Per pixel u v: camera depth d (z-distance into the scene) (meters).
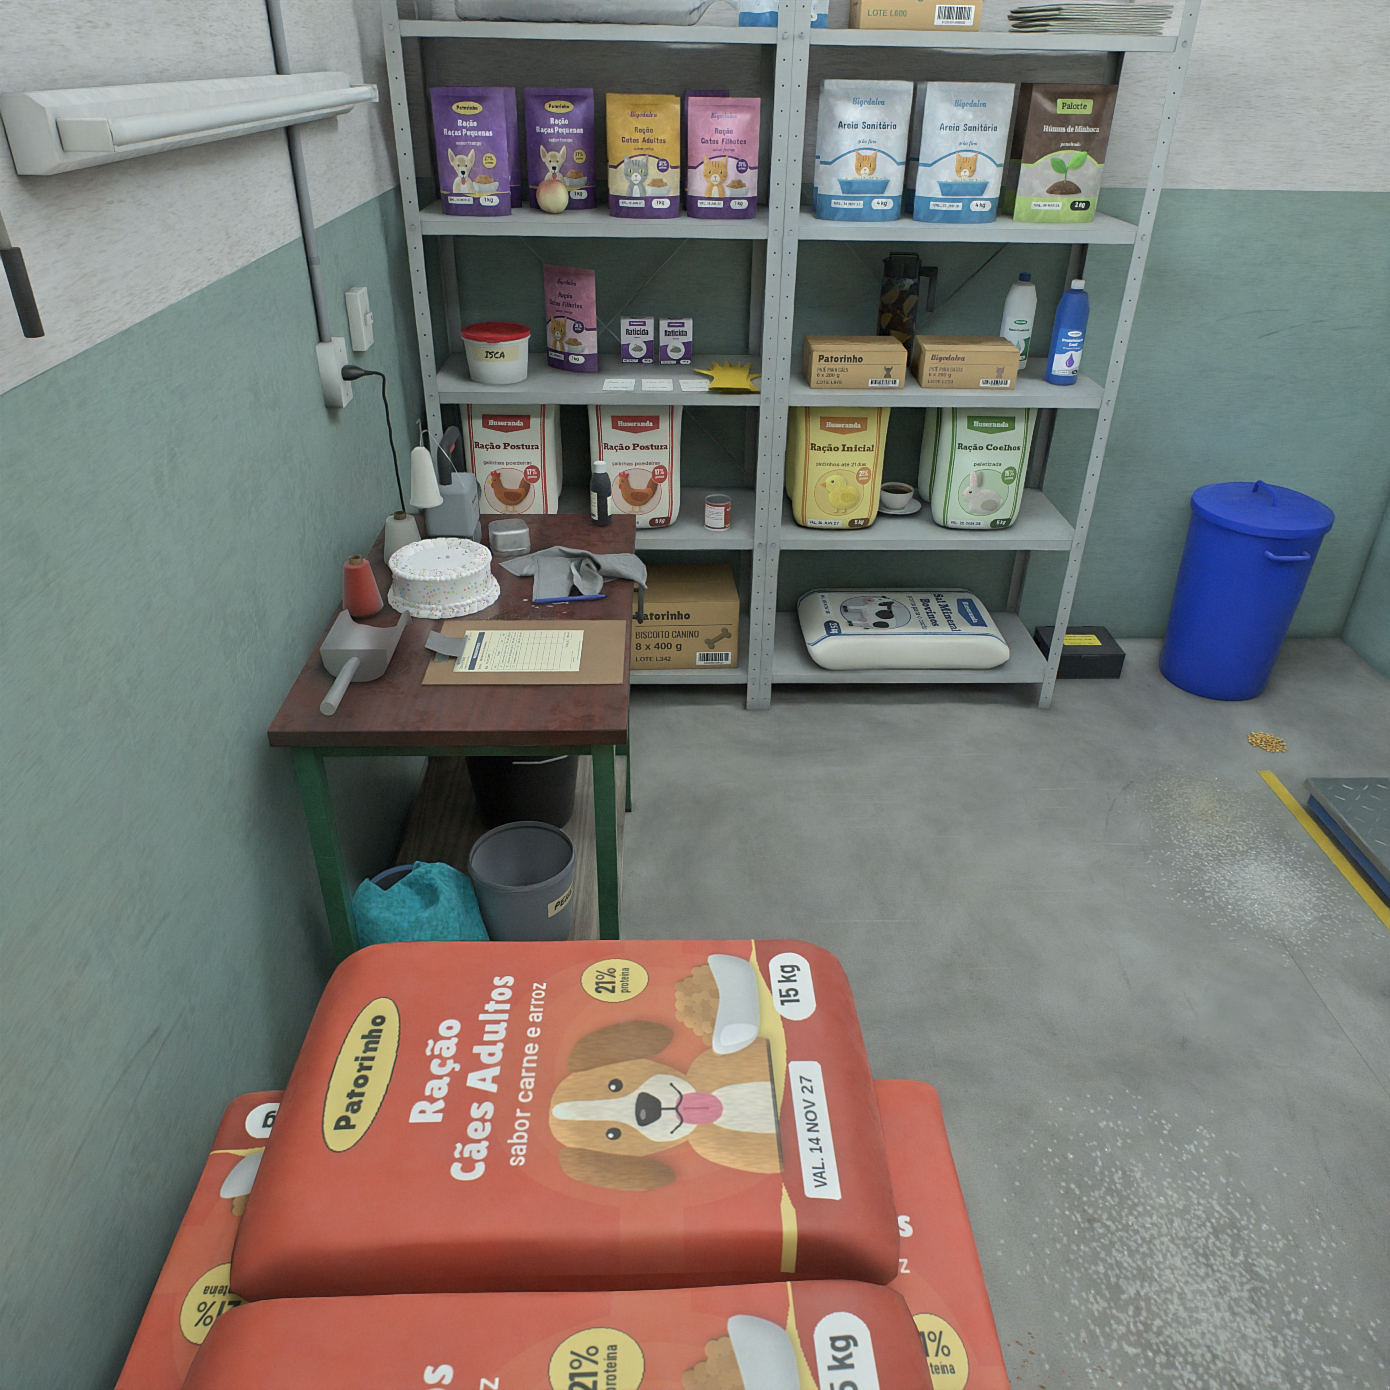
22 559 1.097
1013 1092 2.061
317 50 2.065
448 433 2.183
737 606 3.111
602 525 2.375
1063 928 2.452
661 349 2.972
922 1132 1.385
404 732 1.653
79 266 1.209
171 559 1.434
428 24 2.323
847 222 2.625
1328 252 3.063
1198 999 2.274
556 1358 1.020
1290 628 3.689
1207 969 2.349
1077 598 3.600
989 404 2.794
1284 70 2.826
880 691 3.349
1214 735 3.164
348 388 2.138
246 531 1.697
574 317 2.853
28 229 1.111
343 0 2.238
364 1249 1.120
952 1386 1.121
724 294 3.062
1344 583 3.608
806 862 2.636
